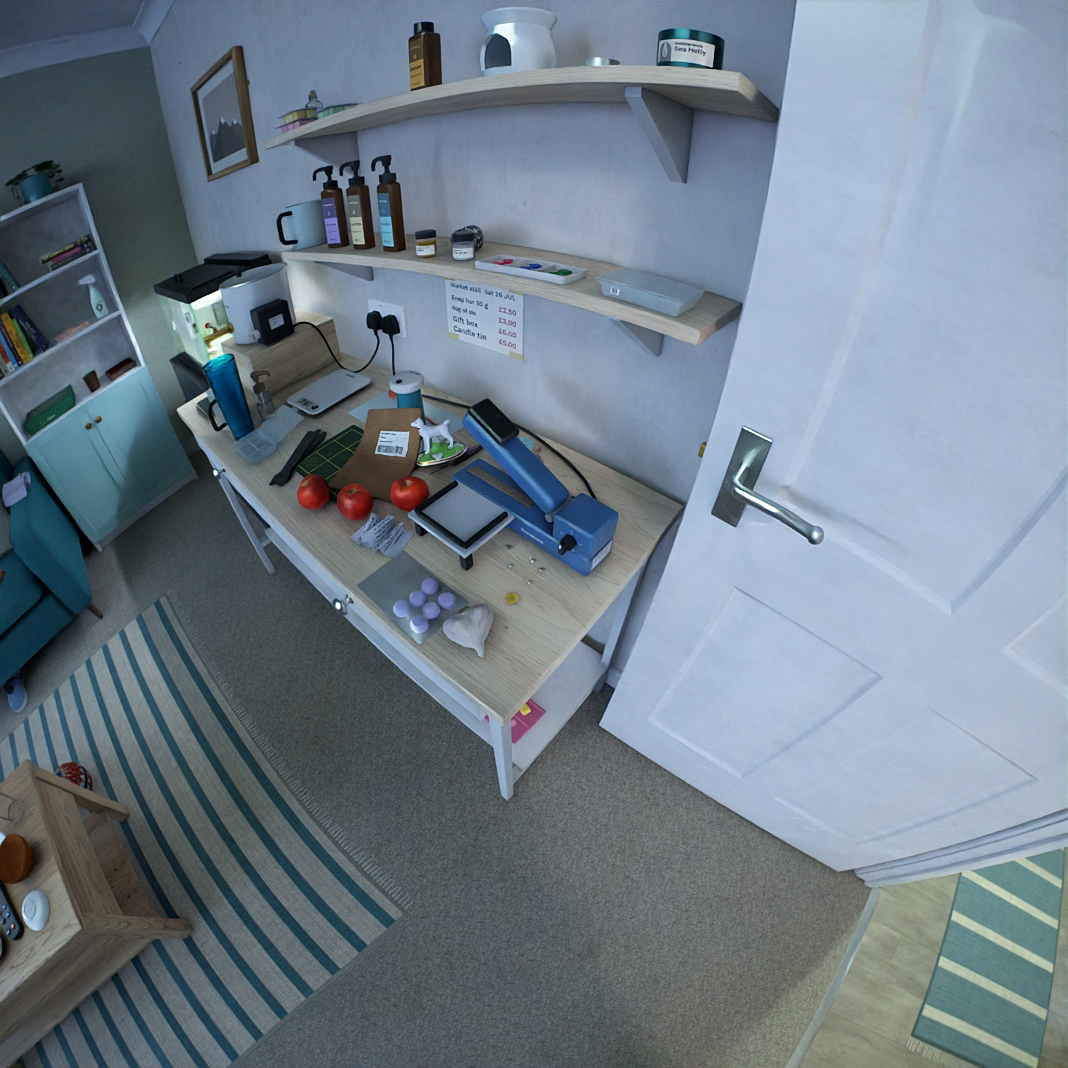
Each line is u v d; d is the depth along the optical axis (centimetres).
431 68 40.7
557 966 83.1
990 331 24.3
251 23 58.9
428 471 86.3
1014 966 52.8
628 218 55.5
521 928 90.6
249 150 90.4
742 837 103.8
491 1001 76.4
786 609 61.2
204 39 69.4
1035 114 11.3
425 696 136.7
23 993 33.3
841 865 88.0
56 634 139.8
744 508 56.6
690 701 91.8
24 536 102.9
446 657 60.6
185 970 69.6
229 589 162.0
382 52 53.4
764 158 38.0
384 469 85.8
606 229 58.9
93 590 157.9
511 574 70.1
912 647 47.6
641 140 45.7
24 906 42.3
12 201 81.6
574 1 34.1
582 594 67.6
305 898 91.6
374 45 52.8
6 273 86.9
